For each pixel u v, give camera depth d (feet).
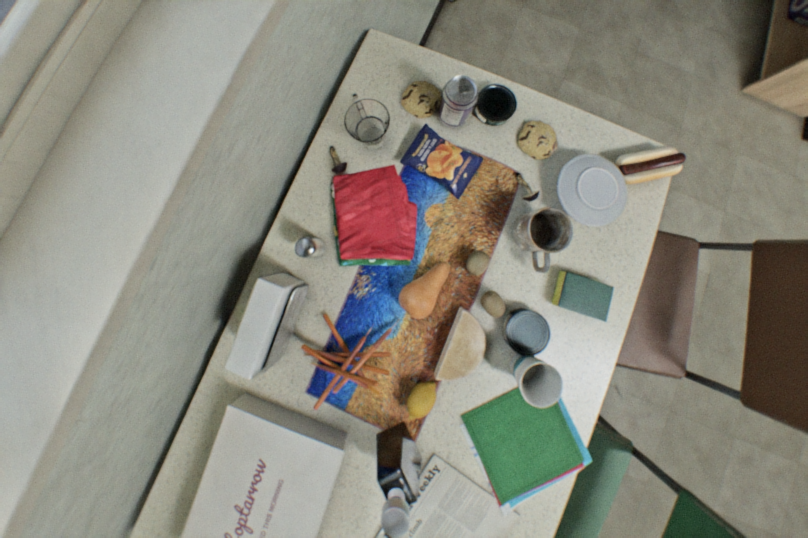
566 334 2.021
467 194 2.188
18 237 1.170
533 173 2.205
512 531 1.827
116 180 1.200
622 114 4.791
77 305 1.121
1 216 1.151
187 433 1.965
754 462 3.912
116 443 1.529
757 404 2.117
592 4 5.128
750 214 4.483
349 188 2.159
